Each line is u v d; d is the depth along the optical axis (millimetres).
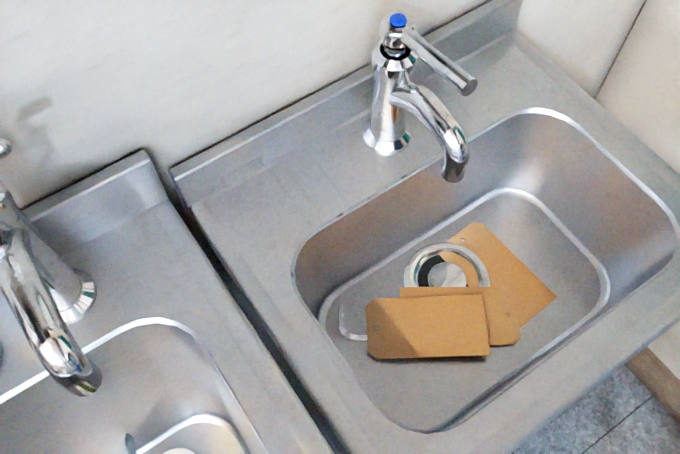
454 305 656
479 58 674
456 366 636
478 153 653
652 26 902
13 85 405
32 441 543
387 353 635
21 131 436
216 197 590
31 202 490
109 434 621
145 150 522
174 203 599
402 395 622
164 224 545
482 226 713
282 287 546
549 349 641
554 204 710
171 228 542
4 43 381
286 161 610
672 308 534
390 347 638
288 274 552
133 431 648
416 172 607
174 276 522
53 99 431
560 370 510
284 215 581
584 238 694
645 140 1021
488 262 692
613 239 658
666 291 543
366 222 616
